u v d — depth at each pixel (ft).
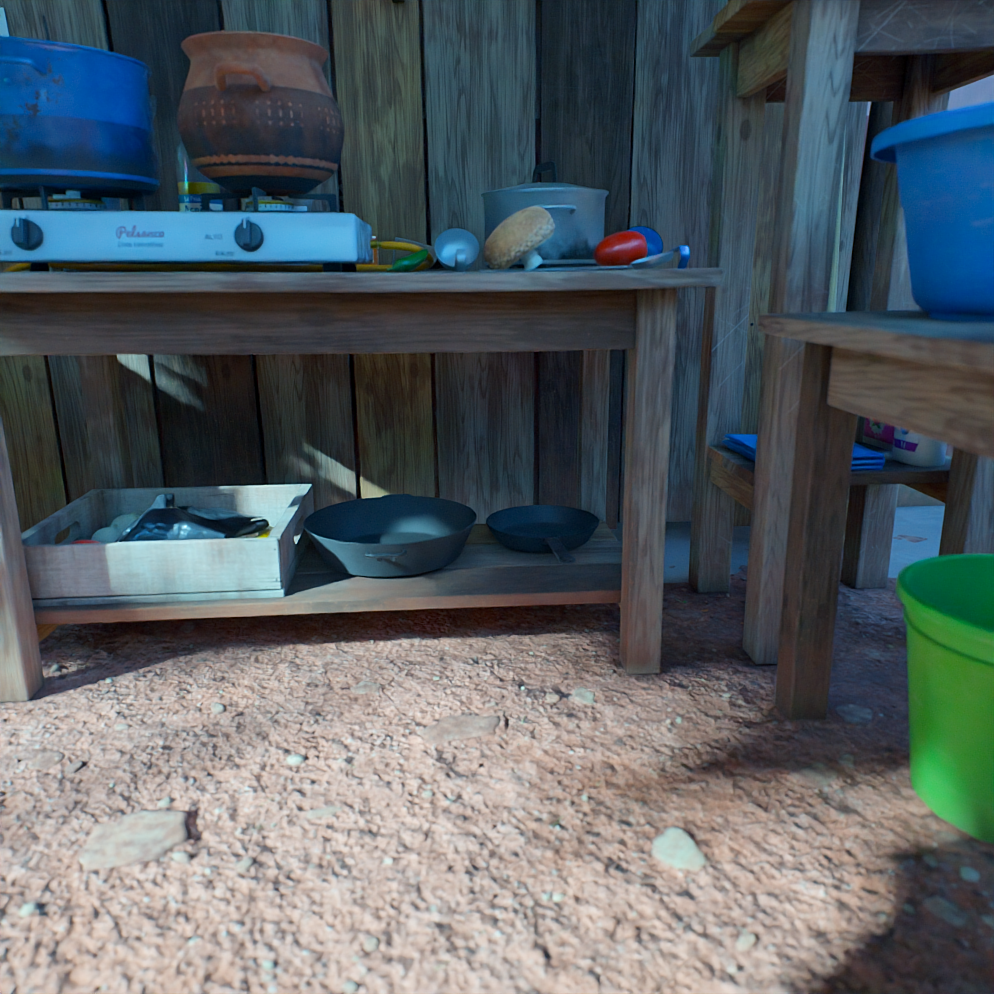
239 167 4.021
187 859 3.077
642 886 2.933
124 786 3.545
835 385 3.473
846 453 3.622
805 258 3.982
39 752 3.801
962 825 3.187
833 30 3.740
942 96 4.821
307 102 3.996
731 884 2.942
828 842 3.143
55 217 3.823
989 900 2.874
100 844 3.165
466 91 5.595
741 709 4.084
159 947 2.710
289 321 3.883
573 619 5.141
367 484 6.240
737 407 5.207
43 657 4.744
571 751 3.736
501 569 4.830
